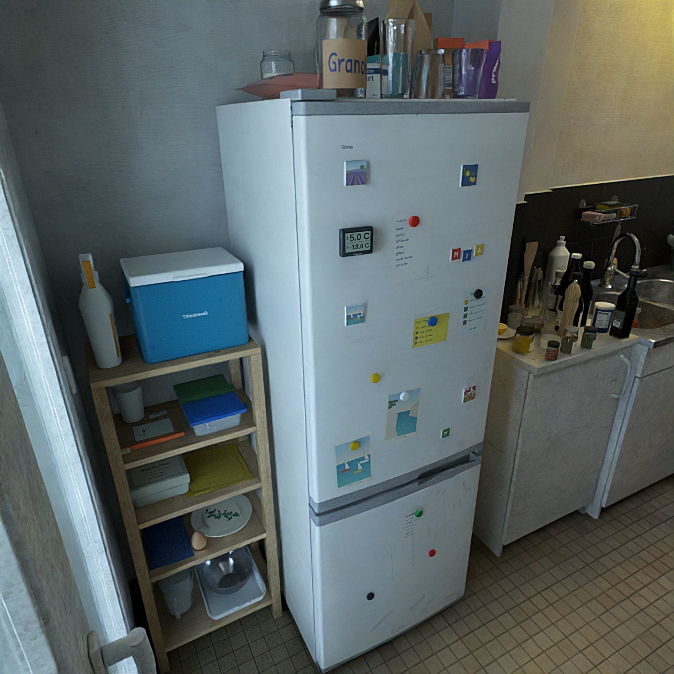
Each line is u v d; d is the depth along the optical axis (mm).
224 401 1378
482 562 1905
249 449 1598
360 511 1291
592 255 2313
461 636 1638
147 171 1317
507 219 1166
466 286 1174
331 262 983
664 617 1700
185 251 1319
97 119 1225
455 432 1358
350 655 1511
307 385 1101
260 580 1693
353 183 933
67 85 1174
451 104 972
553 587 1804
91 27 1157
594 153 2086
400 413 1223
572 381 1689
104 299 1135
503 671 1536
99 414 1150
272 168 1022
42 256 1246
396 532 1389
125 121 1254
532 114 1590
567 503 1992
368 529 1331
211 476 1476
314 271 976
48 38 1129
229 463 1529
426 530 1452
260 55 1344
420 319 1140
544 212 1976
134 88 1238
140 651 564
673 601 1754
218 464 1526
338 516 1264
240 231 1320
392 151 950
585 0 1780
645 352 1761
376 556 1389
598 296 2230
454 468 1424
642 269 2414
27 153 1185
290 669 1547
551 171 1926
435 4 1524
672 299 2367
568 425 1781
